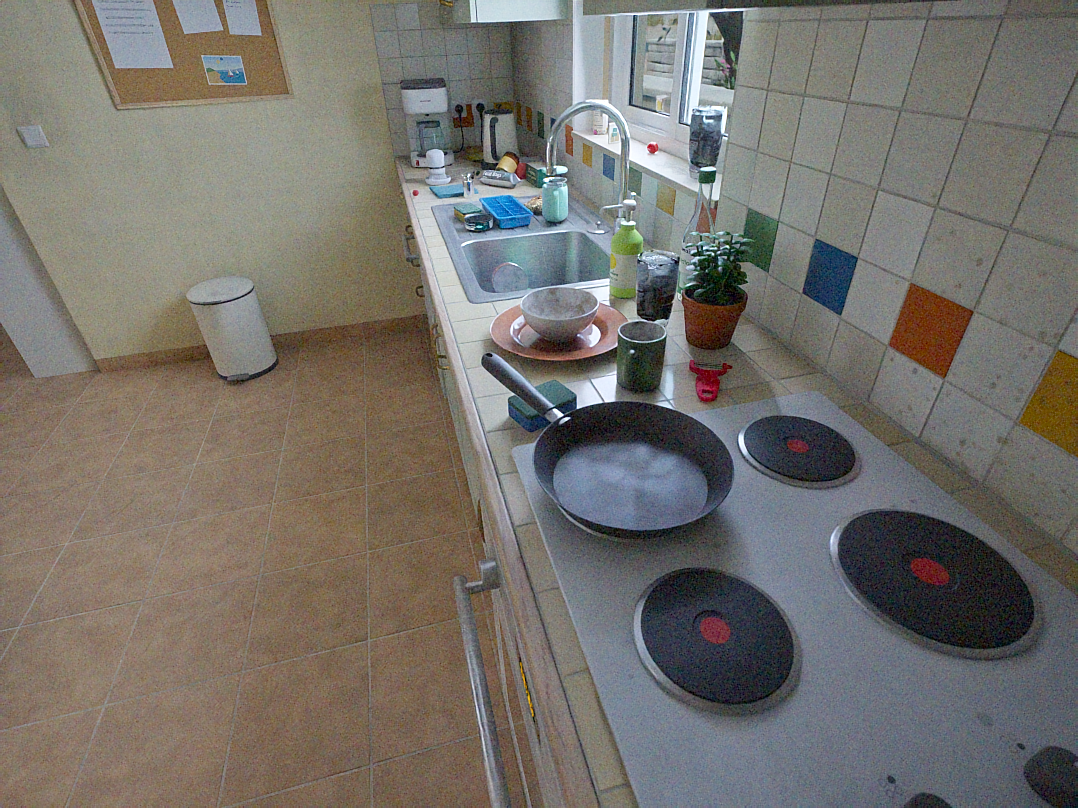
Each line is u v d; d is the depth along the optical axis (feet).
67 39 7.203
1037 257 2.012
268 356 9.279
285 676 4.928
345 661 5.027
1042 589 1.933
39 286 8.724
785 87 3.085
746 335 3.573
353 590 5.660
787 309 3.384
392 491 6.850
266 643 5.201
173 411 8.466
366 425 8.007
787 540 2.149
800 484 2.384
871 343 2.808
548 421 2.825
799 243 3.187
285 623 5.370
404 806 4.077
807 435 2.635
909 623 1.814
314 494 6.851
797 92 3.006
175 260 8.884
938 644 1.763
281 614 5.454
